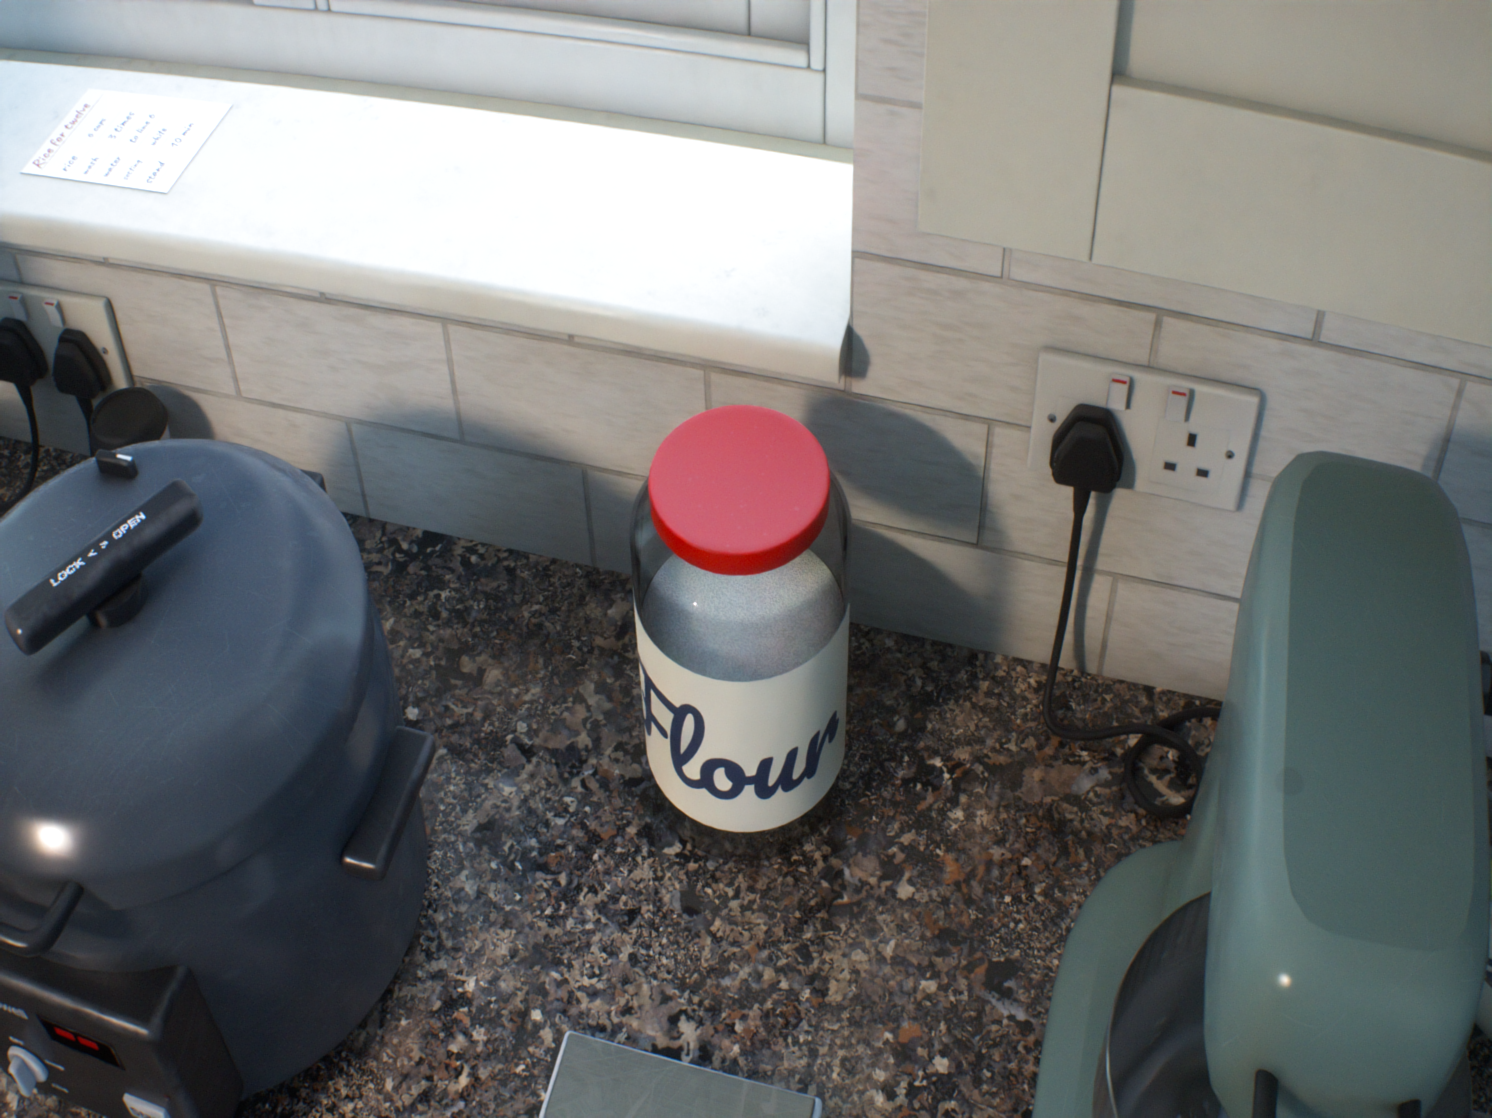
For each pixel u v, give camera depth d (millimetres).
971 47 563
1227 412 1007
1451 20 509
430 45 1218
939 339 1048
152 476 966
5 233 1182
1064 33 549
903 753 1156
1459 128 532
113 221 1157
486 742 1170
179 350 1250
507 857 1109
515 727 1178
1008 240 608
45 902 836
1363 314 583
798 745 1038
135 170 1194
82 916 843
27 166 1208
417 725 1180
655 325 1070
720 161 1172
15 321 1263
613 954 1062
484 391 1187
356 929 962
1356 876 668
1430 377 957
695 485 976
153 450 983
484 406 1197
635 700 1191
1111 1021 807
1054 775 1141
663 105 1199
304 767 869
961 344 1046
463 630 1235
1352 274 574
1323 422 1002
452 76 1231
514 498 1249
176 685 865
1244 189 566
